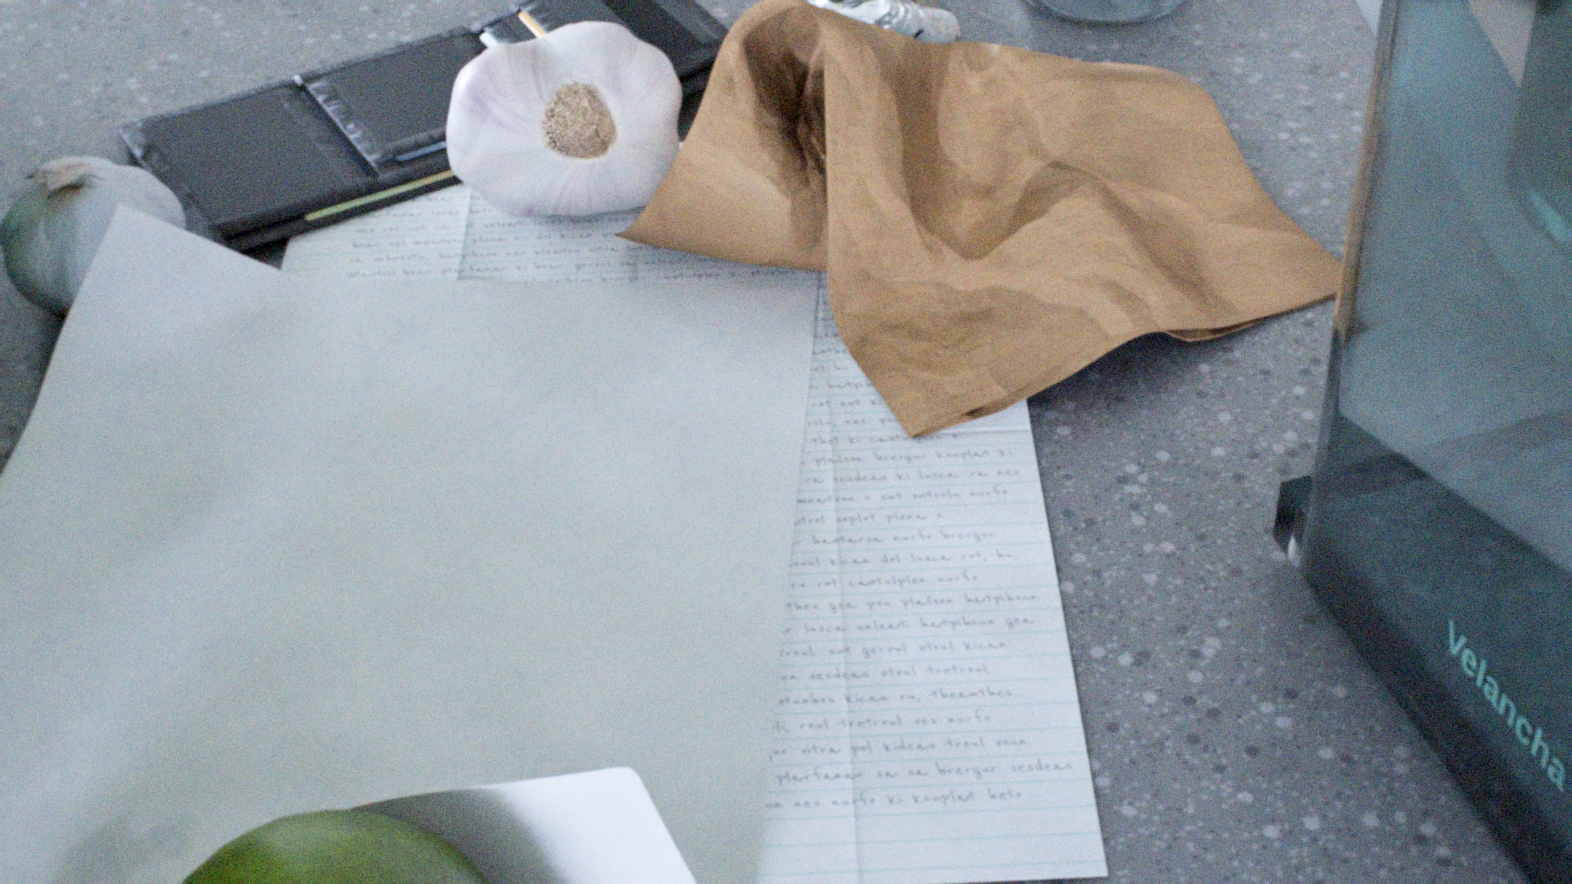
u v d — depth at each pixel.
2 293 0.636
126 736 0.496
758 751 0.487
